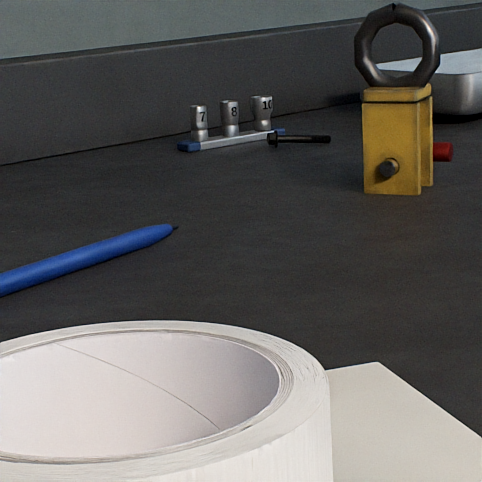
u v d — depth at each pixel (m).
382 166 0.672
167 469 0.231
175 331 0.312
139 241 0.579
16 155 0.841
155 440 0.319
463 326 0.447
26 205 0.702
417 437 0.350
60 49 0.897
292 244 0.580
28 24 0.877
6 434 0.303
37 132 0.849
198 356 0.309
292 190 0.705
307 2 1.055
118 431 0.319
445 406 0.373
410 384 0.393
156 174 0.776
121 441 0.320
